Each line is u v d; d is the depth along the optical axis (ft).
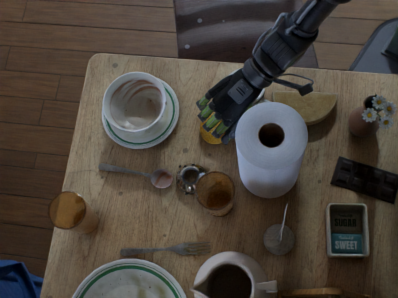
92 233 3.807
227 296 3.559
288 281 3.562
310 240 3.620
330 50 6.648
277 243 3.607
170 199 3.812
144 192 3.848
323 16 2.965
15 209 6.537
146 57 4.151
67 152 6.668
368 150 3.747
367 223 3.474
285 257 3.608
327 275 3.544
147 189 3.852
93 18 7.169
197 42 5.201
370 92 3.864
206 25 5.242
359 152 3.751
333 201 3.676
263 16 5.198
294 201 3.706
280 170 3.046
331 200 3.679
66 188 3.925
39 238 6.399
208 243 3.693
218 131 3.564
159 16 7.062
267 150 3.049
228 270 3.607
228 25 5.214
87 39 7.089
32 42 7.173
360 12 6.746
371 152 3.741
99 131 4.022
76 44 7.087
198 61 4.090
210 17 5.262
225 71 4.041
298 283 3.551
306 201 3.697
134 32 7.037
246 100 3.454
